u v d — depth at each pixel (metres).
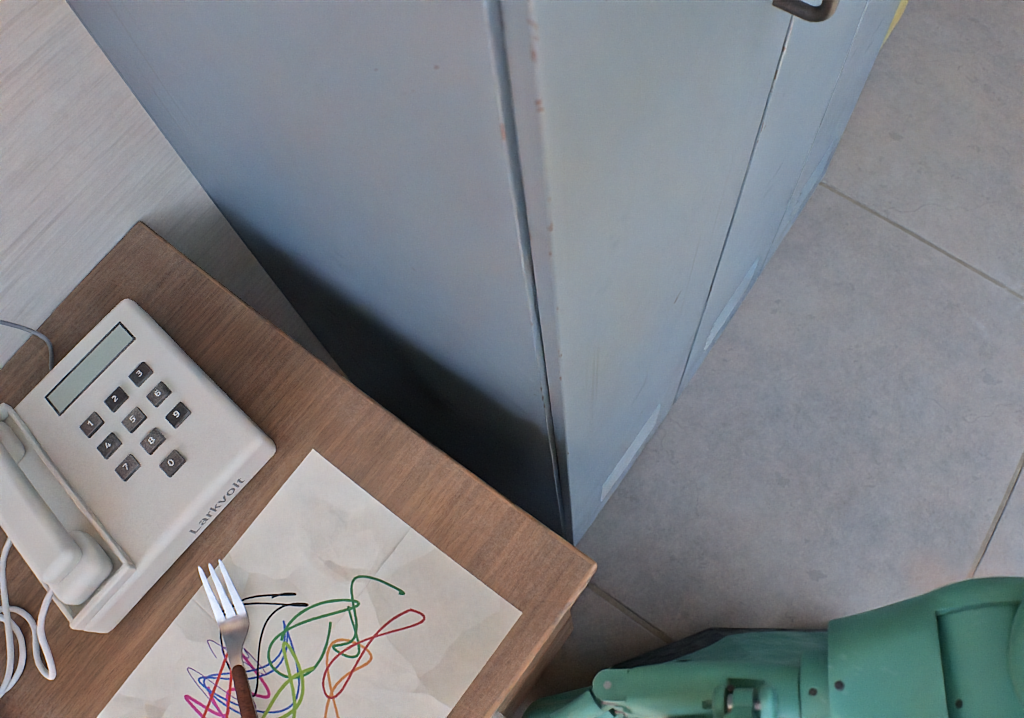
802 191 1.193
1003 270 1.429
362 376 1.089
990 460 1.276
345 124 0.365
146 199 0.686
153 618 0.531
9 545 0.547
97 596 0.487
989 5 1.737
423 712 0.493
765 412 1.348
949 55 1.673
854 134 1.590
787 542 1.250
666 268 0.586
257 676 0.509
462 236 0.388
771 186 0.853
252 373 0.609
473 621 0.517
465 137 0.298
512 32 0.229
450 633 0.514
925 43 1.692
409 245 0.456
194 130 0.569
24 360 0.632
